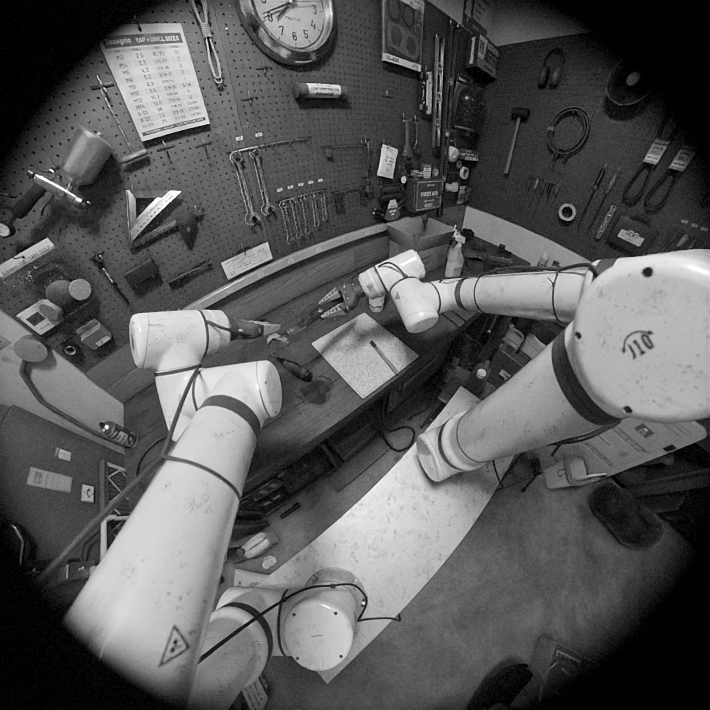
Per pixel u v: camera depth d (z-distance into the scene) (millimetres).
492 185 1344
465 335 1526
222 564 132
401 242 1194
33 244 319
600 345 128
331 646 257
